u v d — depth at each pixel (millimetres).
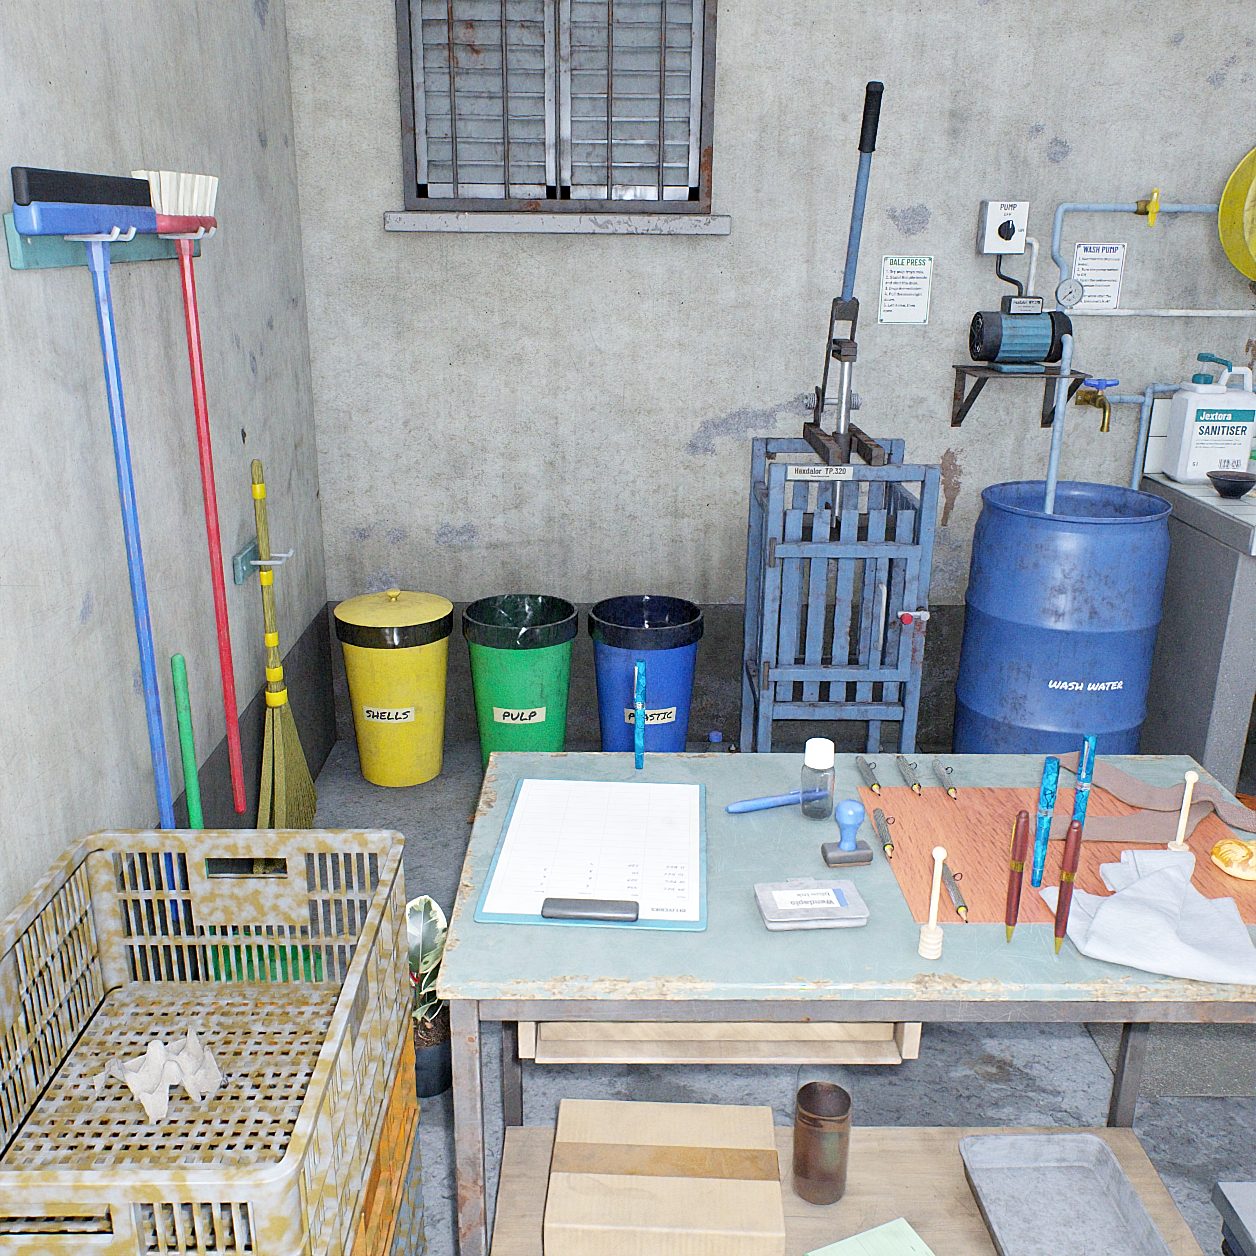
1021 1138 1607
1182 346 3159
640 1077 2116
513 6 2880
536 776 1468
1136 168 3020
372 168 3000
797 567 2881
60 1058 1467
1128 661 2899
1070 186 3032
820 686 3101
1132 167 3019
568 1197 1334
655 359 3154
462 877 1240
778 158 3003
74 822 1769
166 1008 1584
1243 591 2784
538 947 1120
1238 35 2928
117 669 1920
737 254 3074
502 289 3095
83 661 1795
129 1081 1416
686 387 3178
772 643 2910
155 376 2073
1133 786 1448
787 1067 2145
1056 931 1109
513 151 2978
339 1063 1213
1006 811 1390
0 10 1544
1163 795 1418
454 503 3269
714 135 2985
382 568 3324
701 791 1427
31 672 1634
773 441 3120
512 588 3346
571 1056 1165
